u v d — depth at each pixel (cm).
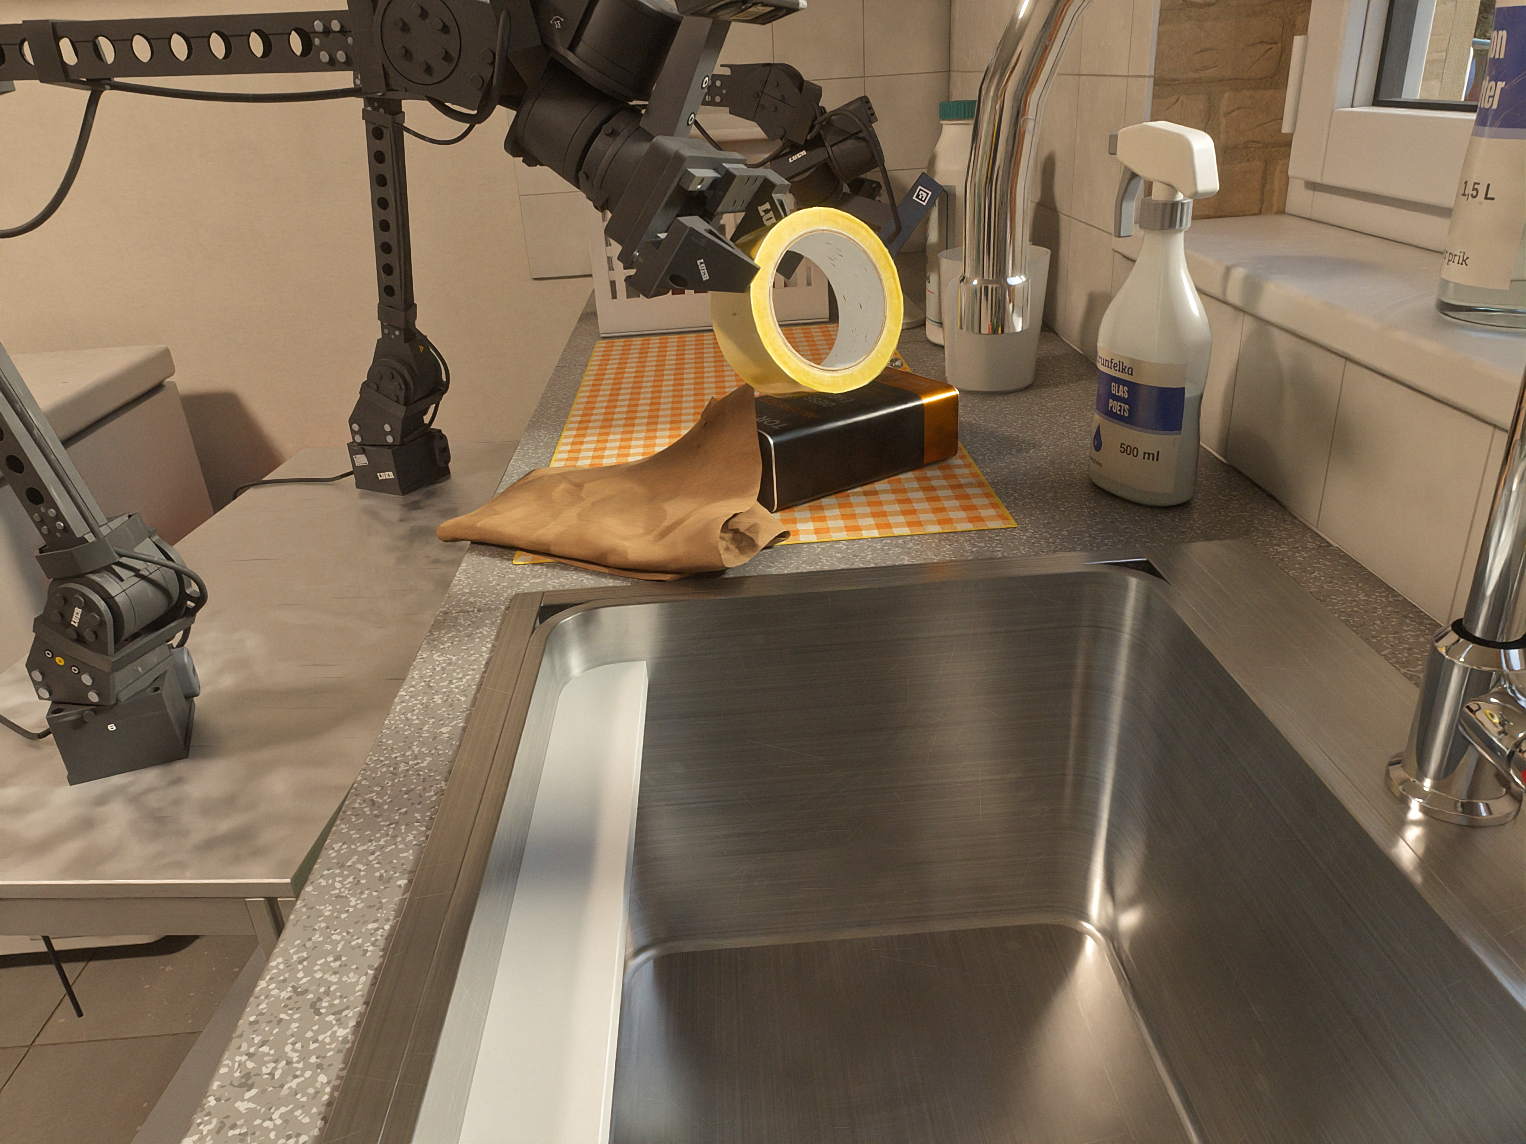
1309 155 97.7
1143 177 77.3
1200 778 64.8
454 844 50.9
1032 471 91.5
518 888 54.2
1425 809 48.6
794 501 86.2
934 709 76.8
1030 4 34.8
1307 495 78.5
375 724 95.9
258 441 204.0
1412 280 76.5
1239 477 87.5
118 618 84.8
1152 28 99.7
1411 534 66.8
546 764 63.8
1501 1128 40.3
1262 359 83.6
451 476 154.8
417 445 149.8
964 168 121.2
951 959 81.1
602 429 109.1
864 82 182.2
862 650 74.8
